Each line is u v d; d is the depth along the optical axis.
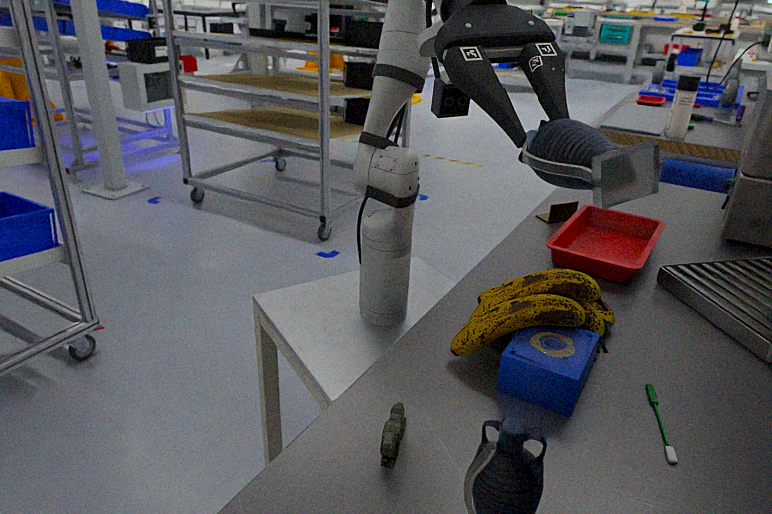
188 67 4.420
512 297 0.741
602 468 0.597
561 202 1.311
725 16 9.552
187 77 3.272
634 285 0.962
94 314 2.123
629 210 1.280
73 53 4.758
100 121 3.579
